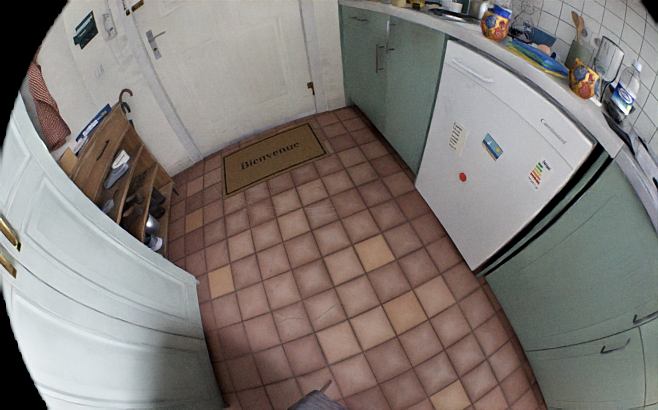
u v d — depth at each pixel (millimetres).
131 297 469
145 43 614
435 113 796
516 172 546
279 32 1045
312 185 1312
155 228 1009
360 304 961
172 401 395
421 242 1102
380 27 834
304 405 368
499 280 796
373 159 1403
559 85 297
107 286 370
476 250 874
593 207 331
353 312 943
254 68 1179
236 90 1244
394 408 712
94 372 169
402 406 715
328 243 1119
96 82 518
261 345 864
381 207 1216
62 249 206
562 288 477
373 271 1038
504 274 756
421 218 1173
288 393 754
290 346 867
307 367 819
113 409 153
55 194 193
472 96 582
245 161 1450
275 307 958
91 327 237
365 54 1096
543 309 570
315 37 1162
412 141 1082
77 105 427
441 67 668
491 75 472
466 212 861
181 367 550
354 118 1644
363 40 1033
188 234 1170
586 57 341
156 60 754
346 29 1133
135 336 406
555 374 495
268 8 878
